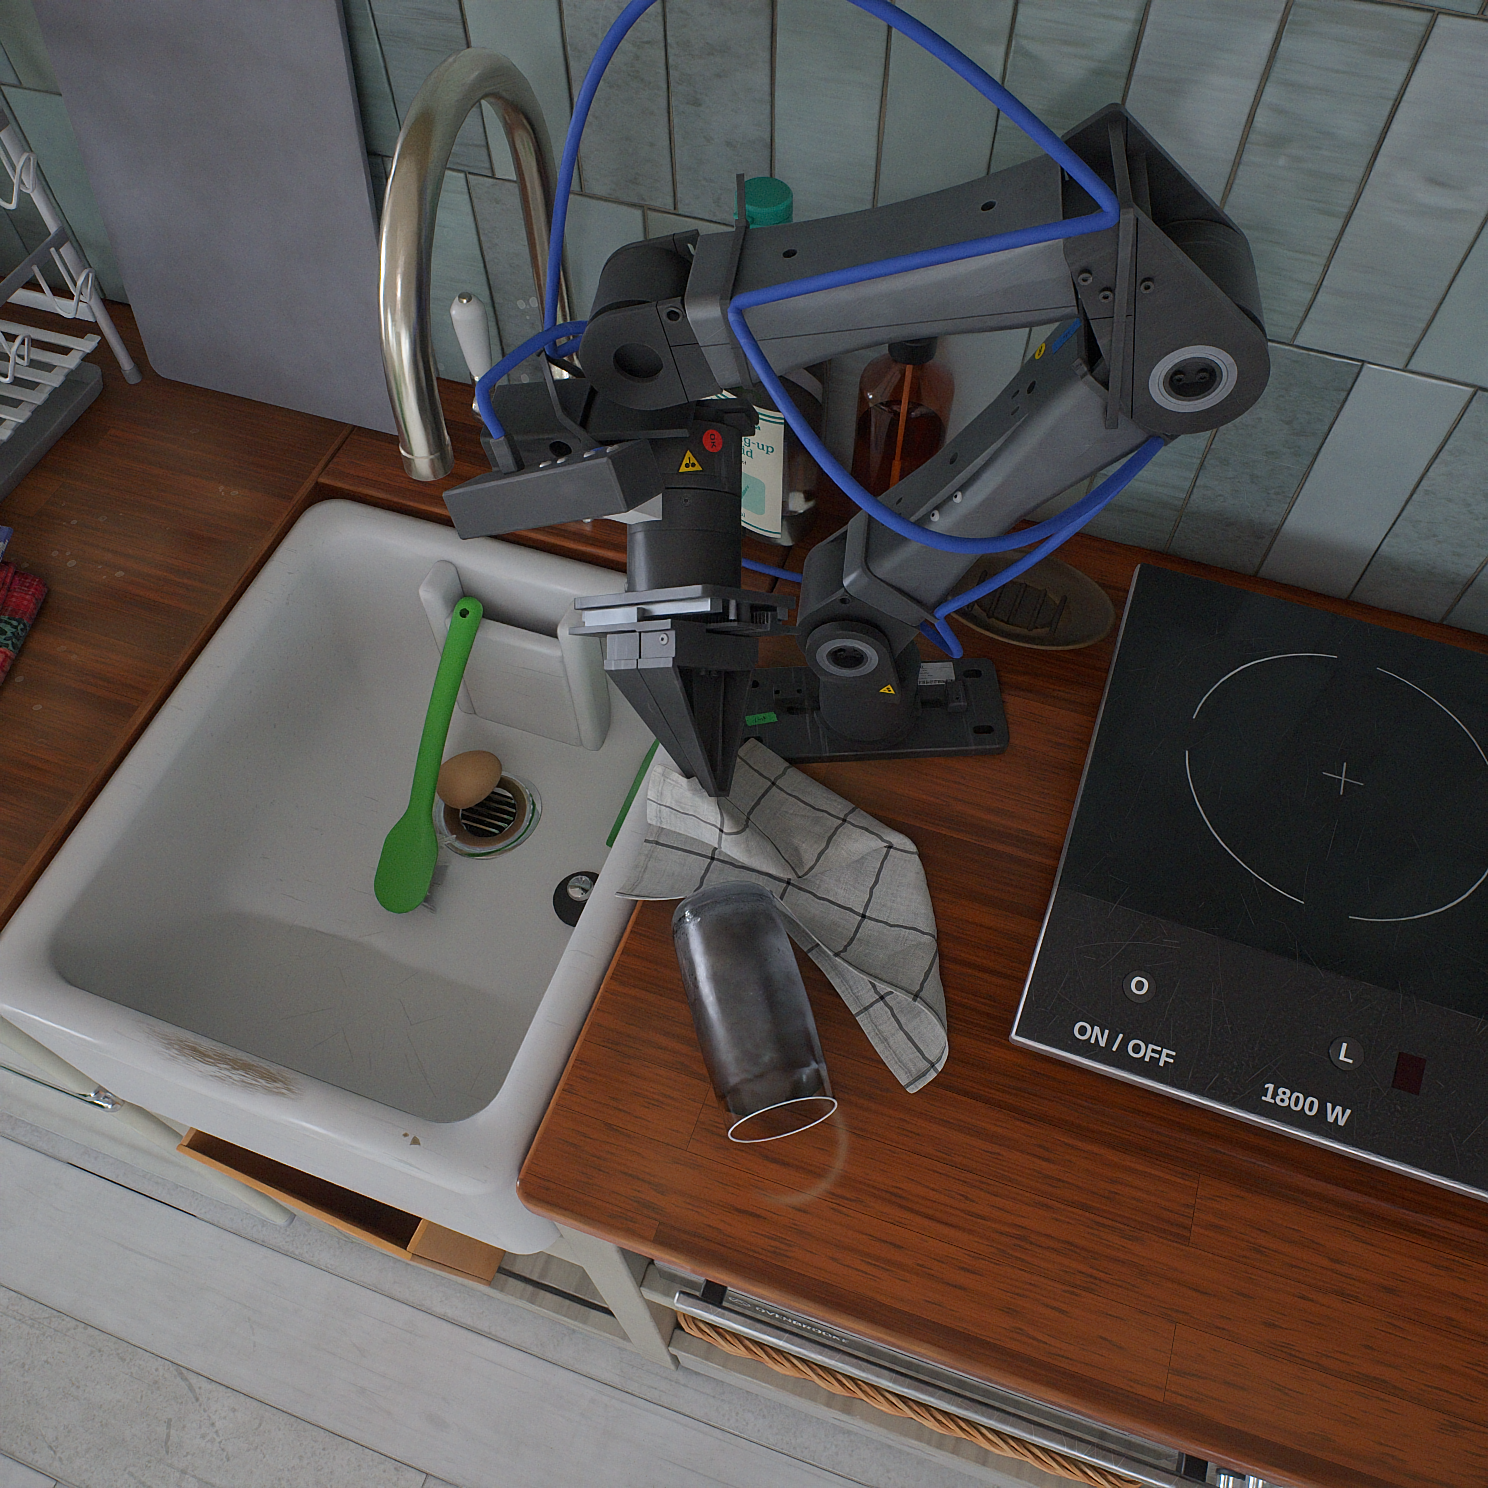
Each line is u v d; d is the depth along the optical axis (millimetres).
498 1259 1400
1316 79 626
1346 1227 668
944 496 648
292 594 937
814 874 758
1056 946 701
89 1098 1049
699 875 785
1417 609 887
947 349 844
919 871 779
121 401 1032
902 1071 716
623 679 656
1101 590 877
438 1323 1470
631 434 626
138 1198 1549
